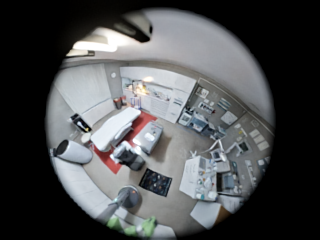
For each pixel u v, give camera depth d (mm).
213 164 1076
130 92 2807
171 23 143
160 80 1904
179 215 663
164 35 294
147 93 2725
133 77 2155
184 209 780
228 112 1873
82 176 613
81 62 592
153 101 2666
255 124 893
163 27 191
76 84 808
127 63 2150
